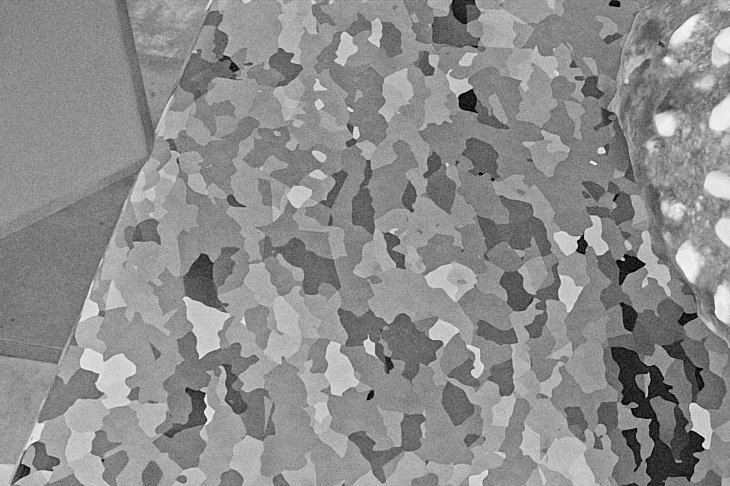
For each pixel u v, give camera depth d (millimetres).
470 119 186
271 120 186
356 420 167
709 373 170
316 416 167
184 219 179
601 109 187
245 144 184
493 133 185
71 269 1165
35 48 85
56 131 88
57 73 87
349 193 181
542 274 176
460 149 184
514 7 195
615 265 177
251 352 171
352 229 179
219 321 173
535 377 170
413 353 171
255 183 182
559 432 167
